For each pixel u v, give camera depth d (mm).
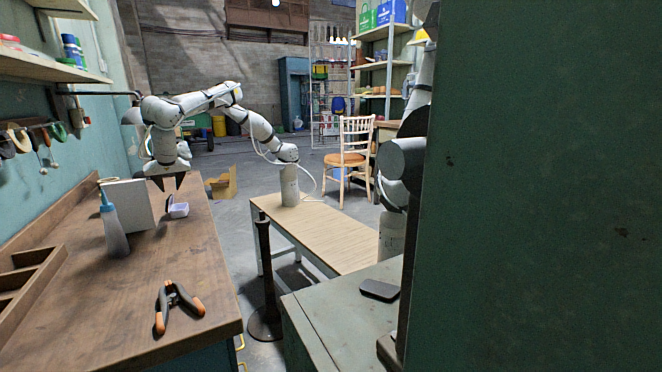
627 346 62
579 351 71
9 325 538
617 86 57
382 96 2737
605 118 59
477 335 98
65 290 674
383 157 185
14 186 849
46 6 1155
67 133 1307
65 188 1190
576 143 65
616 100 57
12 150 740
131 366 501
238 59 8336
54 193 1088
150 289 675
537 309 78
